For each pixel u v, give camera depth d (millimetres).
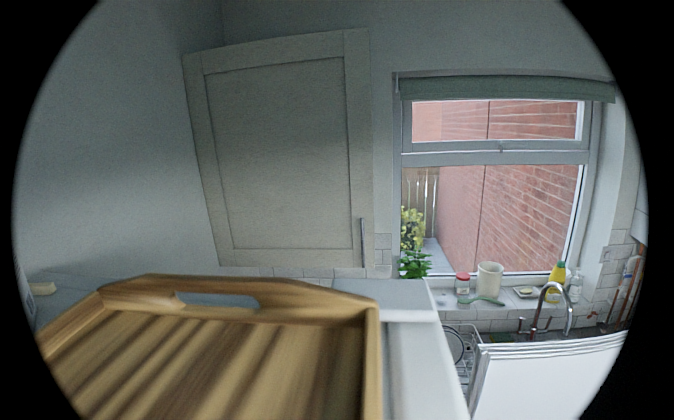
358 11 948
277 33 1010
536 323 1168
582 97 943
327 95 773
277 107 803
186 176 833
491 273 1251
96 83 511
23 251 368
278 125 820
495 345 503
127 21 570
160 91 710
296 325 240
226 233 958
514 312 1245
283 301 233
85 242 501
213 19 950
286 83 777
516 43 901
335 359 201
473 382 522
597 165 1132
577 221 1235
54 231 435
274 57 751
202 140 860
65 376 178
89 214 512
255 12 993
